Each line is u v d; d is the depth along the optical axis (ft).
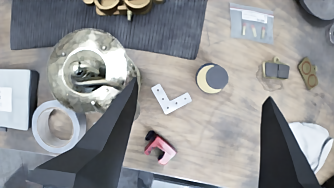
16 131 1.222
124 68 0.382
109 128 0.274
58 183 0.212
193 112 1.052
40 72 0.974
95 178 0.270
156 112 1.081
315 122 0.909
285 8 0.558
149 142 1.198
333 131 0.901
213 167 1.245
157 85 0.975
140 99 1.045
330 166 1.065
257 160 1.166
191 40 0.798
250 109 0.978
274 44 0.708
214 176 1.284
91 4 0.700
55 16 0.756
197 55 0.853
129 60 0.654
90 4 0.697
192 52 0.838
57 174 0.214
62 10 0.735
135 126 1.146
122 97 0.295
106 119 0.282
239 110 0.996
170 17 0.736
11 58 0.910
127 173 4.669
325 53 0.628
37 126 1.044
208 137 1.129
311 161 1.074
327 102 0.803
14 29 0.786
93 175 0.260
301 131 0.954
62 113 1.130
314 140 0.948
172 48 0.841
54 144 1.140
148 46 0.849
